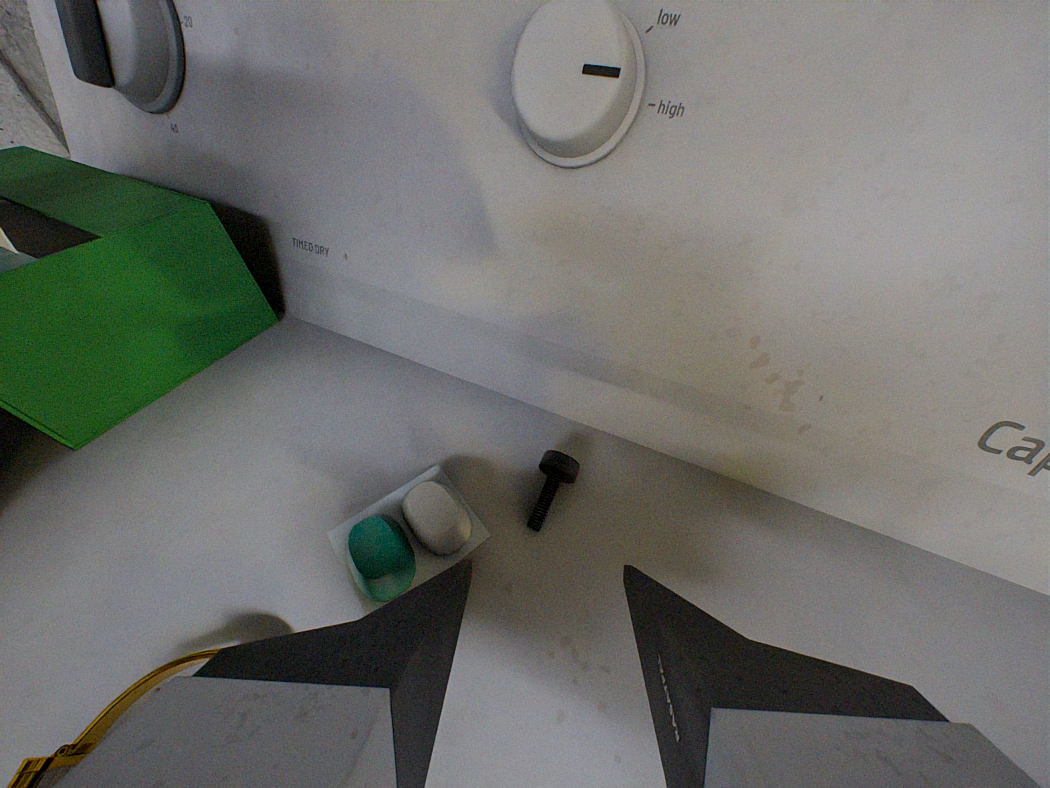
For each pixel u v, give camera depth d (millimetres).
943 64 103
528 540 140
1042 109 100
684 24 119
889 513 146
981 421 127
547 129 125
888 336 128
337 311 213
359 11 154
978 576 139
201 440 163
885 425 138
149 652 112
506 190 157
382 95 162
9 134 900
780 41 113
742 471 160
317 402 181
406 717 64
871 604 130
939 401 130
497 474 158
